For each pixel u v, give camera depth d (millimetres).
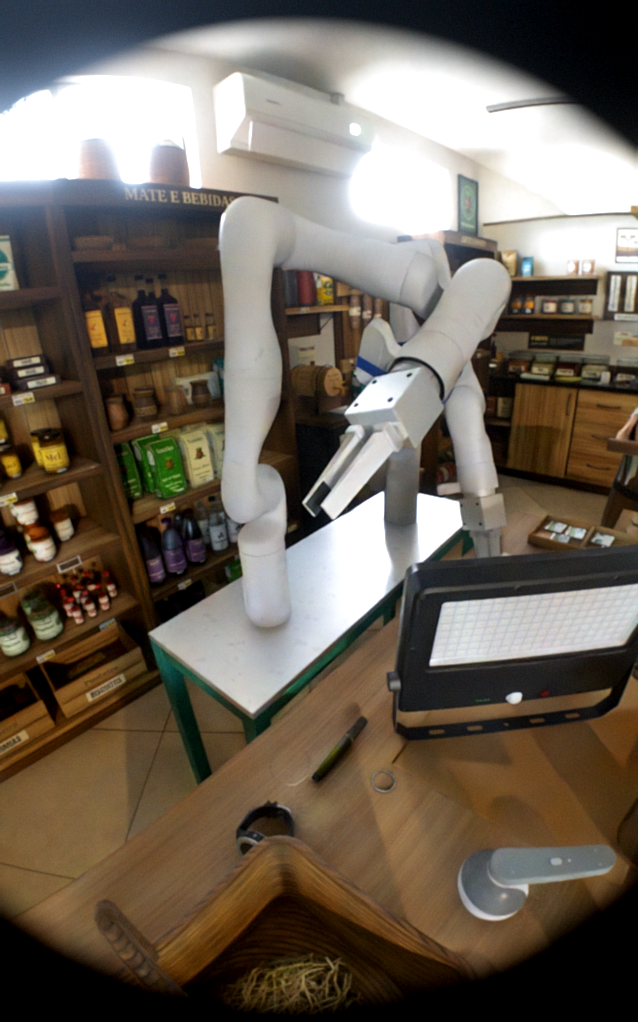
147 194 1350
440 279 842
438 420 3192
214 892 387
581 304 3317
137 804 1441
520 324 3846
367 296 2663
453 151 3144
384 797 578
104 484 1557
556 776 571
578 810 521
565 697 695
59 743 1658
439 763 617
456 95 2163
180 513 2022
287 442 2187
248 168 1984
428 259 519
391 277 529
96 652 1990
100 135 1267
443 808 554
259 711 712
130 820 1385
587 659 579
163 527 2150
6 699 1626
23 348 1515
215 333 1840
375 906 366
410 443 439
